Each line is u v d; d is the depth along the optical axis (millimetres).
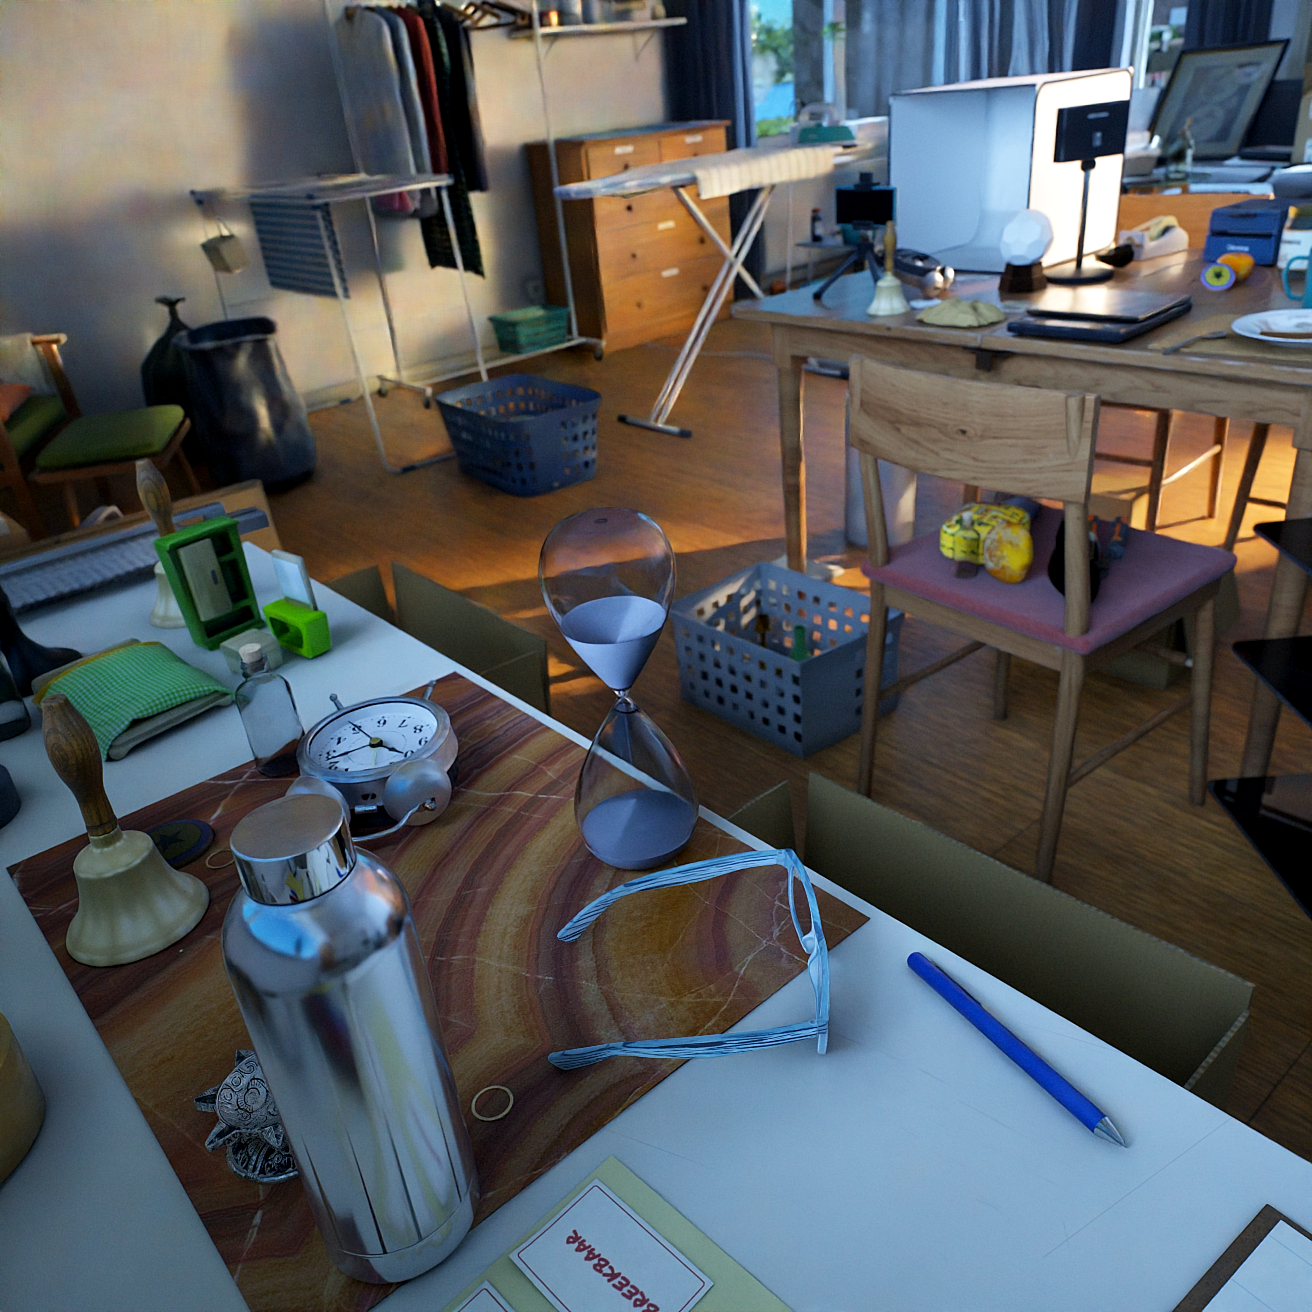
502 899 673
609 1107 530
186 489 4030
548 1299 450
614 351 5430
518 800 764
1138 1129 496
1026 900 1044
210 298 4533
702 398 4512
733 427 4109
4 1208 515
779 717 2121
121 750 862
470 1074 555
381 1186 432
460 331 5319
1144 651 1852
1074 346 1740
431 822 751
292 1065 400
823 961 546
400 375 4830
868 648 1845
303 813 396
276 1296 463
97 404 4378
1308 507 1623
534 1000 596
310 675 966
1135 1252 448
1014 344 1817
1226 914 1652
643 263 5335
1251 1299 424
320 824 389
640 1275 455
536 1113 531
